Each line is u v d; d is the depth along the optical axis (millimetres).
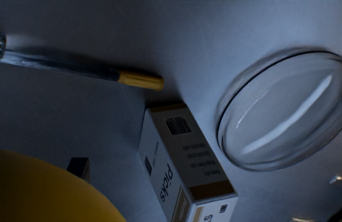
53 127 294
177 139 293
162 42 281
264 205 437
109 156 327
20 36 248
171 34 279
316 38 322
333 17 315
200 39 289
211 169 281
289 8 298
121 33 267
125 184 351
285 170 412
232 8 283
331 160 427
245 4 284
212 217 276
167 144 289
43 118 287
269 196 430
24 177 91
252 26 297
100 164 329
